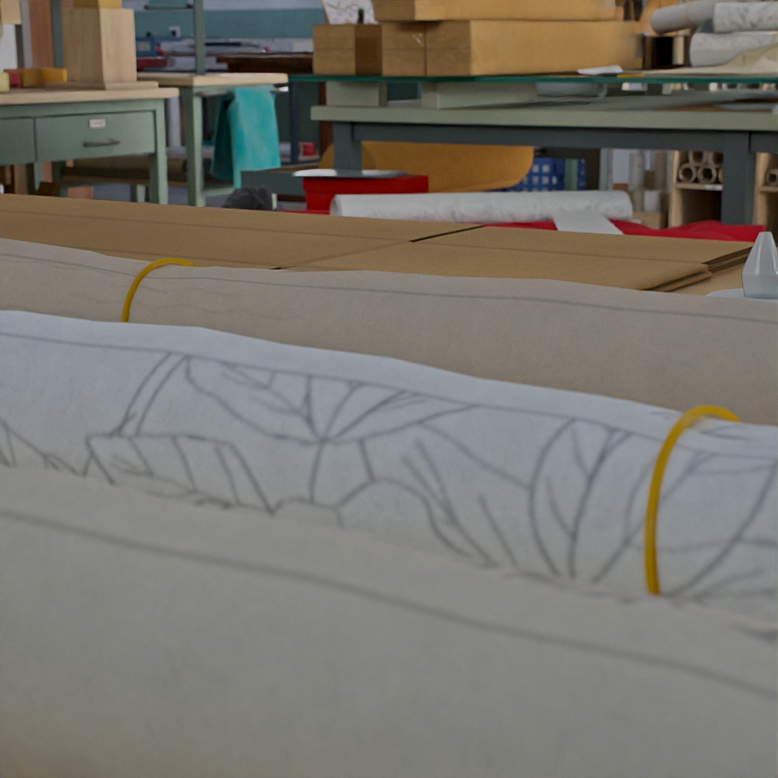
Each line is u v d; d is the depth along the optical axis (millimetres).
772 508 218
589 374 335
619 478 232
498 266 666
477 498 243
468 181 3584
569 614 155
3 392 307
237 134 4545
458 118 2791
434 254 705
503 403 251
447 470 247
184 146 10456
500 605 159
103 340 303
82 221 845
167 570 177
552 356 340
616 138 2675
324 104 6879
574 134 2716
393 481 252
